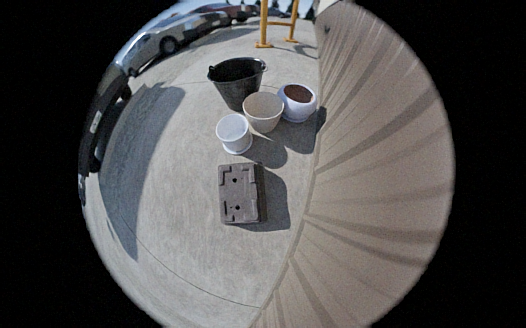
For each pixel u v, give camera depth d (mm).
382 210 130
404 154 99
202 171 567
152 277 314
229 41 1118
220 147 602
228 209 432
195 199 530
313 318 85
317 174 521
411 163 82
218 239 486
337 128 408
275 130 635
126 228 402
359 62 209
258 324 237
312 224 387
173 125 640
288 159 596
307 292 188
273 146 611
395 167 121
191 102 692
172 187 538
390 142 138
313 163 555
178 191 535
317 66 879
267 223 517
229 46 1021
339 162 343
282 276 406
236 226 508
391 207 111
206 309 309
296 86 576
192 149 596
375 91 170
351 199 236
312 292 180
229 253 470
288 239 499
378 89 155
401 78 60
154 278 317
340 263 168
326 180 412
